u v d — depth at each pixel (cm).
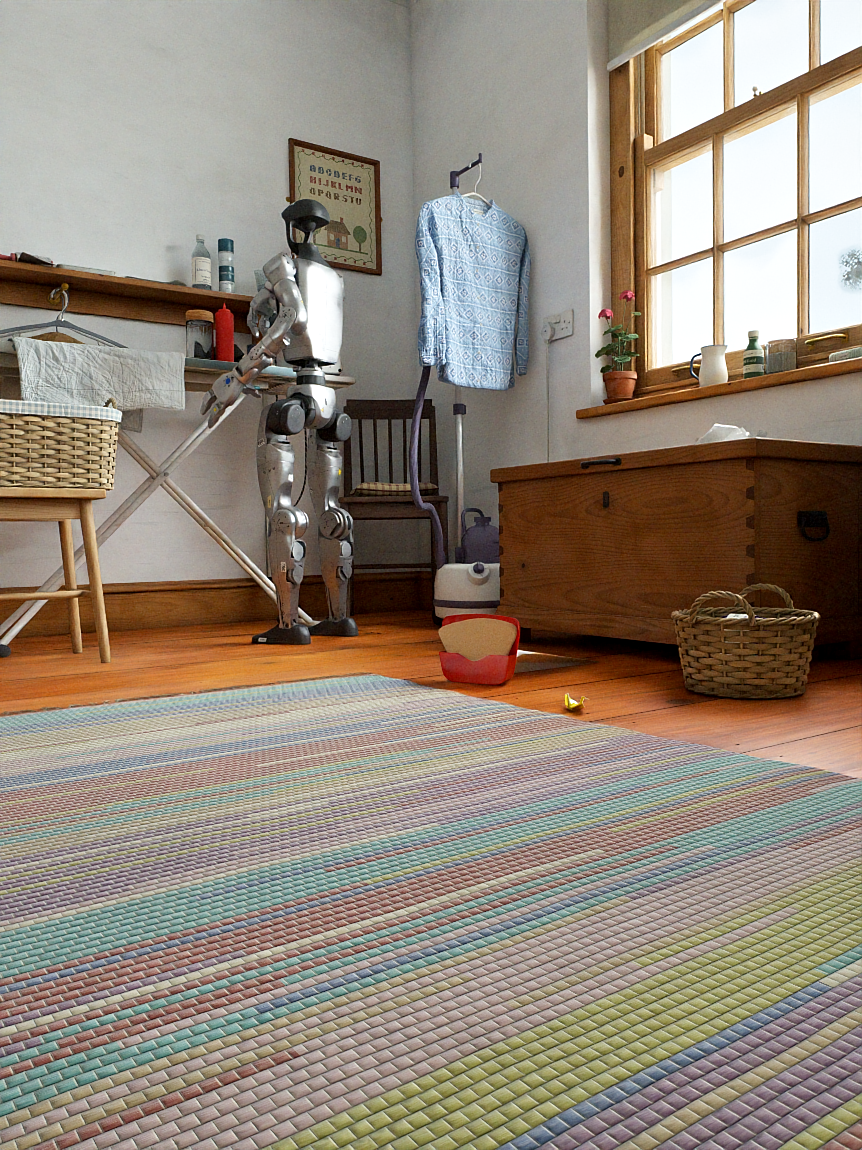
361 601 366.2
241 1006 56.8
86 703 169.4
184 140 322.9
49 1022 55.2
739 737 132.2
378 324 370.1
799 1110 45.6
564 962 62.0
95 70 305.2
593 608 229.4
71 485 223.0
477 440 347.3
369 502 318.6
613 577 223.1
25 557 296.5
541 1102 46.6
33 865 82.5
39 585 299.1
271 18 340.5
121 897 74.7
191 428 326.9
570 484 234.7
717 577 197.1
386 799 101.7
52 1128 45.2
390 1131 44.5
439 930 67.4
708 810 95.7
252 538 341.2
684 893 73.5
